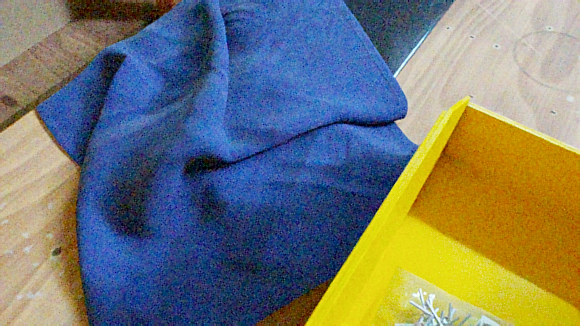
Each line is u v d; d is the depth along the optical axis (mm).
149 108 378
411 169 211
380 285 297
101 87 398
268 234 293
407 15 444
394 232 303
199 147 305
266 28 426
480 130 324
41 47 683
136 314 281
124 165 327
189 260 301
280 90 367
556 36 458
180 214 315
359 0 457
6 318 284
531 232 323
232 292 285
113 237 311
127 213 314
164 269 300
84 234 303
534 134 301
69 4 706
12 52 661
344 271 181
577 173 302
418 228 323
